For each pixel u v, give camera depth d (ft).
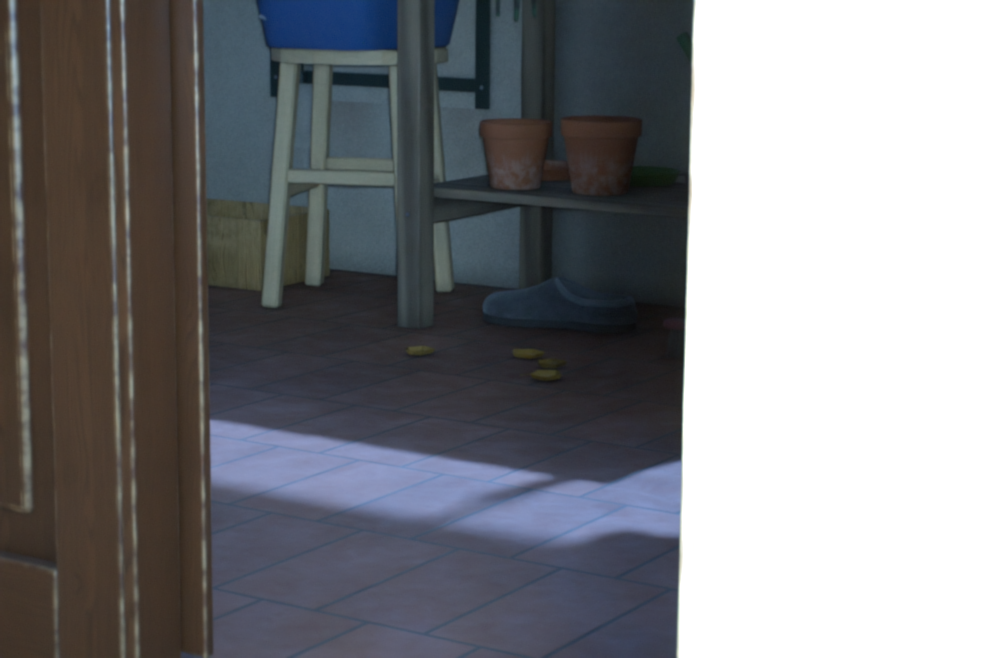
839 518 0.742
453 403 9.425
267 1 11.569
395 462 8.331
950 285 0.709
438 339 10.970
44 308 5.272
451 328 11.293
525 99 12.158
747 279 0.744
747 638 0.766
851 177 0.720
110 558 5.203
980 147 0.697
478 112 12.595
